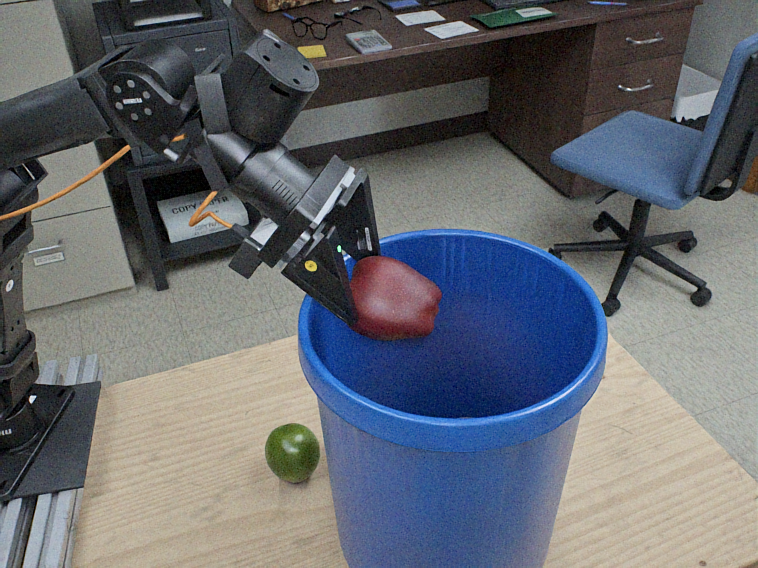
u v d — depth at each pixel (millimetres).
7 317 810
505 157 3236
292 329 2350
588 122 2707
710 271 2532
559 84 2773
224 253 2703
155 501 944
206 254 2701
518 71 3024
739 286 2461
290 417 1053
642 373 1103
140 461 997
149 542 897
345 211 694
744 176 2107
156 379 1123
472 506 665
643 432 1012
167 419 1057
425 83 3013
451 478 638
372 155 3287
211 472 979
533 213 2862
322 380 634
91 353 2286
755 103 1916
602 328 671
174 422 1052
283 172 623
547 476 687
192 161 2312
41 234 2262
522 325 834
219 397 1089
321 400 649
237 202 2671
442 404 956
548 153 2964
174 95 593
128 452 1010
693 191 2013
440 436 591
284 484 960
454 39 2295
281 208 628
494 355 884
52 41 1975
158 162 2297
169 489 959
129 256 2705
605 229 2758
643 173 2144
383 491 679
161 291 2530
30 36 1949
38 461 942
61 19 2175
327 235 598
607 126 2390
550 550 873
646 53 2629
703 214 2821
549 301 784
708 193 2178
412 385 931
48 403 1010
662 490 936
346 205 689
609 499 927
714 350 2217
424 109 3268
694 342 2248
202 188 2866
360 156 3273
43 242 2279
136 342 2321
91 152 2179
